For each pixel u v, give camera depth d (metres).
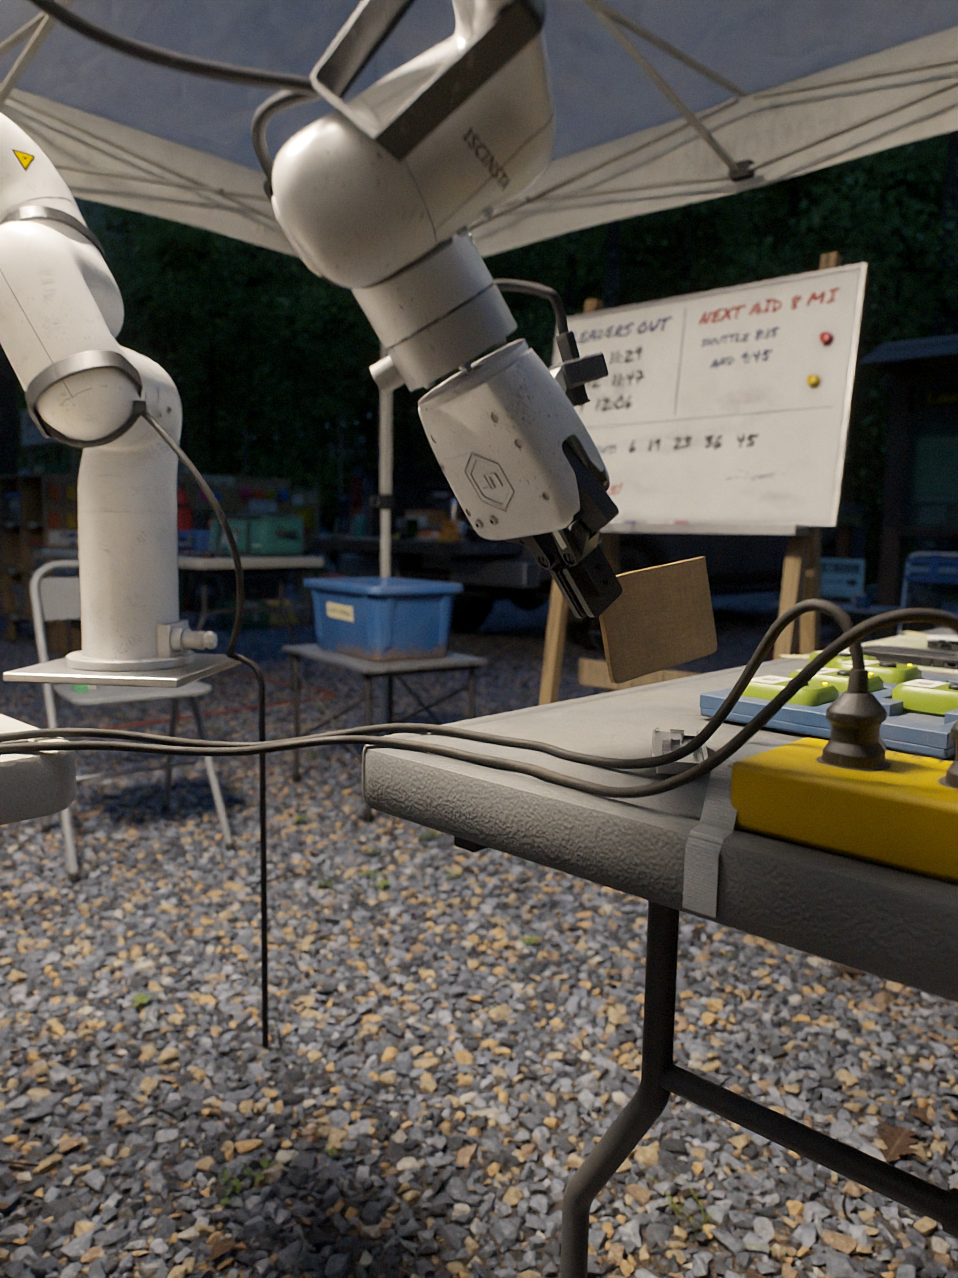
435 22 2.671
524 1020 1.715
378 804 0.648
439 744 0.665
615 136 2.857
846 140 2.406
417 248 0.455
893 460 7.457
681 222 23.594
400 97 0.422
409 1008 1.761
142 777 3.350
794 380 2.295
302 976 1.877
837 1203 1.266
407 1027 1.690
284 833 2.760
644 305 2.606
